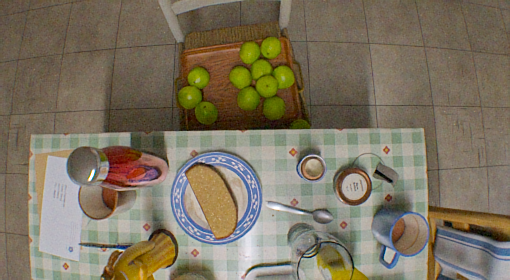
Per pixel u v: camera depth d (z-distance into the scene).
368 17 1.434
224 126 0.890
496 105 1.377
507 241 0.461
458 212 0.594
